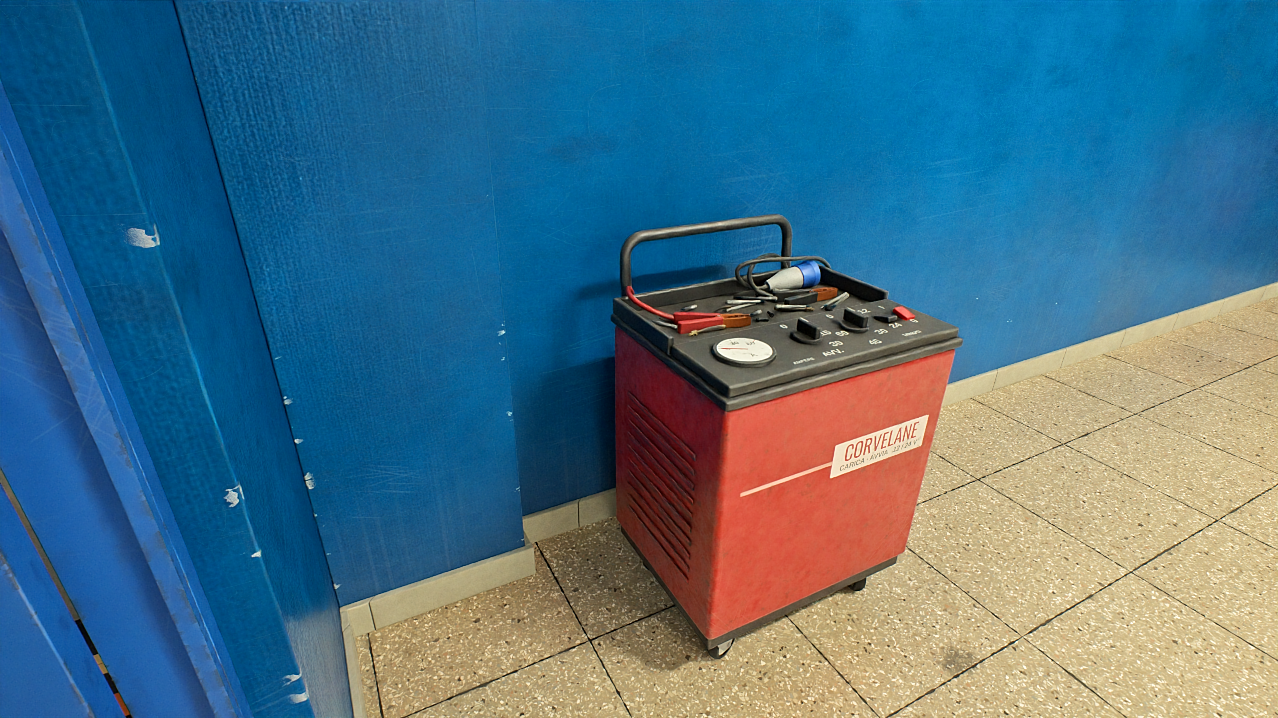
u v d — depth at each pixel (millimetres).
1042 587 1435
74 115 391
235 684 582
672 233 1250
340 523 1200
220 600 560
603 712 1157
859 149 1557
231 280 769
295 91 901
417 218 1046
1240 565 1500
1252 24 2137
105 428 426
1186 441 1981
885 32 1454
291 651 614
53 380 414
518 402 1393
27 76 375
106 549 471
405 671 1231
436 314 1125
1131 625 1341
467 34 973
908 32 1485
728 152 1388
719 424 943
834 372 995
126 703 525
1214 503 1707
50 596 445
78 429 432
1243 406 2180
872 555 1275
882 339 1062
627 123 1254
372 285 1055
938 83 1591
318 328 1042
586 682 1212
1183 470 1842
